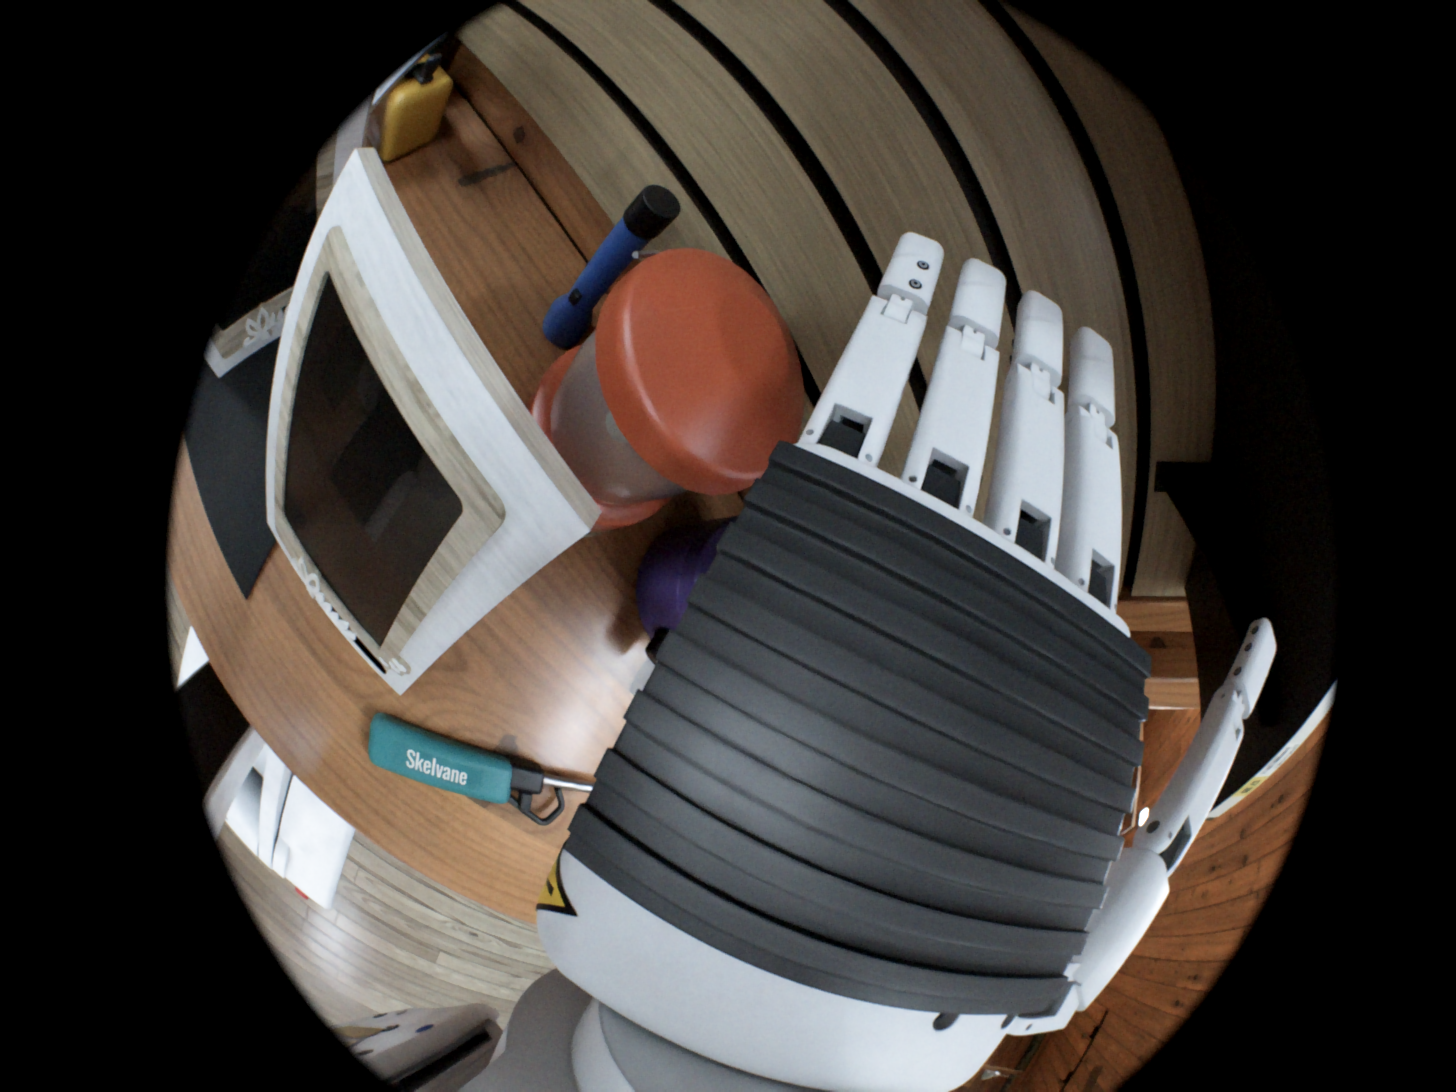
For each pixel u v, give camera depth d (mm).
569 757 262
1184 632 165
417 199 107
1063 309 117
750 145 127
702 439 123
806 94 90
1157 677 171
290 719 89
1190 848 862
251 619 67
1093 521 55
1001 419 72
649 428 115
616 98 107
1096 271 88
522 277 209
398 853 138
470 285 177
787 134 121
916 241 73
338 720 123
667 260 108
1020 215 95
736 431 130
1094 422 60
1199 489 101
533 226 202
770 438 144
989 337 70
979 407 63
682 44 67
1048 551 55
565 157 150
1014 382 67
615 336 102
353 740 131
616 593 298
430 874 154
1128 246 64
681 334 108
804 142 123
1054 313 64
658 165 150
